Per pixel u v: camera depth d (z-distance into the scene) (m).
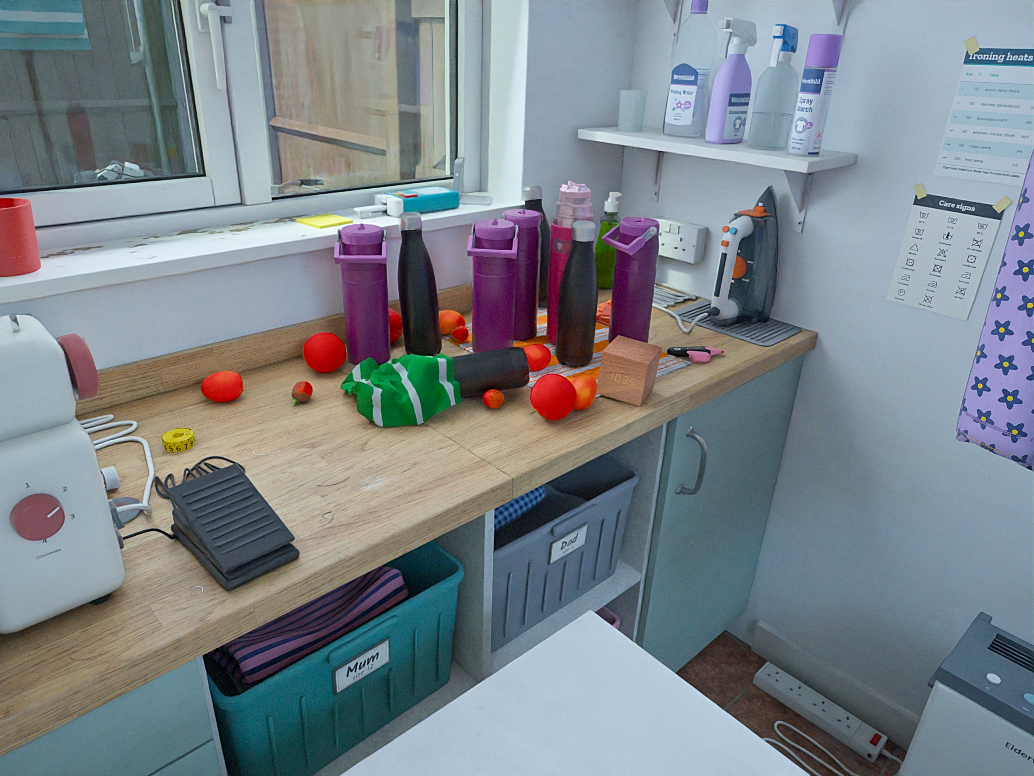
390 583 1.128
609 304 1.588
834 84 1.391
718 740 0.790
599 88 1.665
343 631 1.055
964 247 1.302
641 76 1.703
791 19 1.417
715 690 1.794
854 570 1.643
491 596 1.118
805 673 1.804
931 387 1.411
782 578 1.796
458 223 1.481
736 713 1.734
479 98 1.616
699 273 1.733
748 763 0.766
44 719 0.648
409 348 1.330
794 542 1.741
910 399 1.447
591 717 0.812
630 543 1.451
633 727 0.802
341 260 1.206
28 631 0.716
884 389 1.480
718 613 1.766
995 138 1.223
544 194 1.661
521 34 1.485
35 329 0.679
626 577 1.438
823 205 1.470
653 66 1.672
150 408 1.143
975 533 1.424
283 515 0.901
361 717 1.057
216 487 0.846
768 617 1.861
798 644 1.811
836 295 1.501
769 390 1.516
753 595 1.878
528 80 1.515
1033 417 0.792
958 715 1.234
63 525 0.690
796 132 1.320
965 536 1.440
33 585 0.690
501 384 1.182
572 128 1.650
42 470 0.660
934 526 1.481
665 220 1.716
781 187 1.525
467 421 1.138
